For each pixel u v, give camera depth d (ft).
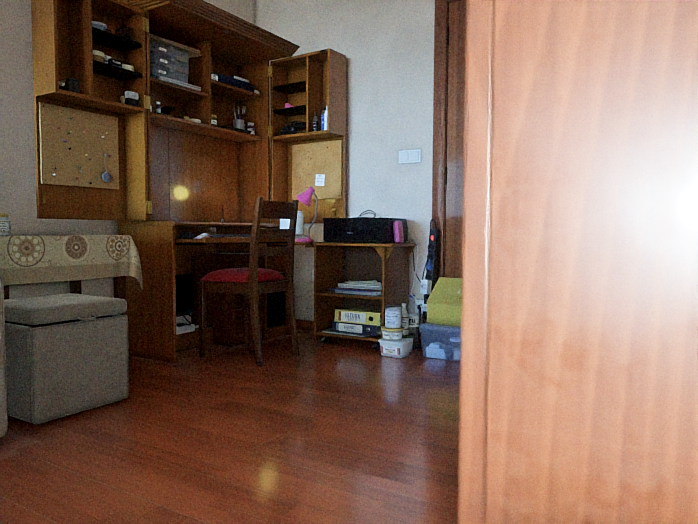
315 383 8.624
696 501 1.077
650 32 1.080
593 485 1.173
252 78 12.859
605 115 1.127
